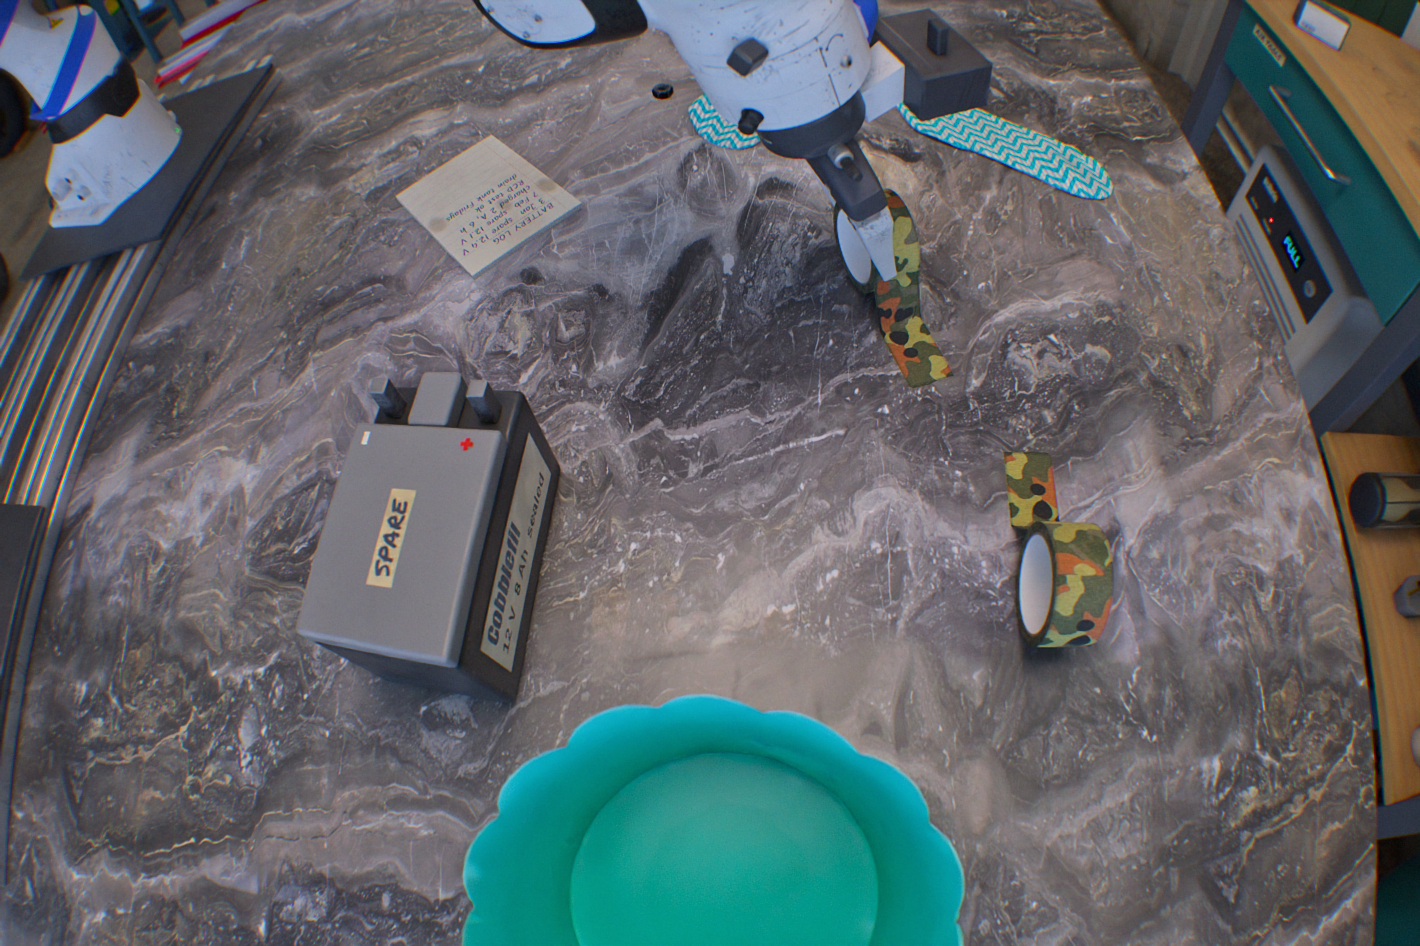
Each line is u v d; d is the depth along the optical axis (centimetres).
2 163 240.0
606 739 30.7
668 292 52.9
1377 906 60.7
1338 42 57.6
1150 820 34.9
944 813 36.6
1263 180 85.6
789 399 48.3
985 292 51.4
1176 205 55.2
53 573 46.5
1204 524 42.4
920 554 43.2
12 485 49.4
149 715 41.0
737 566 43.7
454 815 38.1
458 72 69.4
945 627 41.2
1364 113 52.4
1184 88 175.3
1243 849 33.0
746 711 29.2
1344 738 34.7
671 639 42.1
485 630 35.8
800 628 41.8
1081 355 48.6
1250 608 39.6
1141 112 61.4
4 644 38.8
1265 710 36.6
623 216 56.7
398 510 34.8
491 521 36.1
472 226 56.9
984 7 70.6
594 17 28.1
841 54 30.3
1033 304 50.7
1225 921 31.2
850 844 36.1
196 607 44.5
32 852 35.7
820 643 41.4
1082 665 39.4
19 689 41.2
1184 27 162.6
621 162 59.7
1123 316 49.9
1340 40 57.1
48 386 54.1
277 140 68.3
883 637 41.3
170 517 47.9
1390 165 49.2
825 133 35.6
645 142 60.7
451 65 70.3
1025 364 48.5
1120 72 64.8
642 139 61.0
